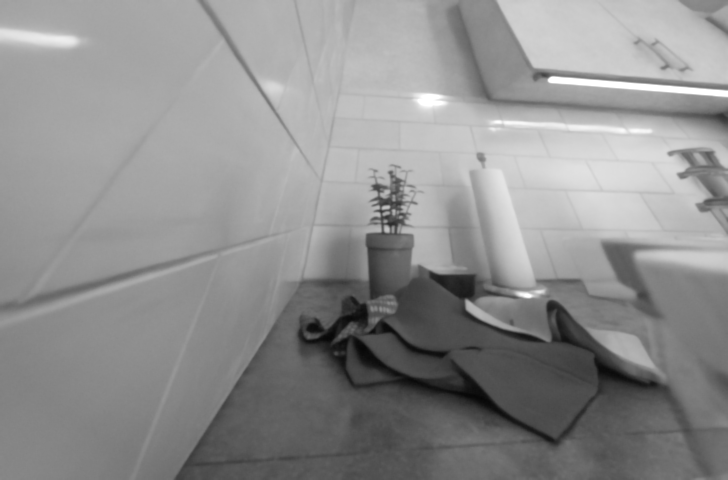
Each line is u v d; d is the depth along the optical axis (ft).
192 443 0.507
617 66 2.691
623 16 3.542
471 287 1.564
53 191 0.213
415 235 2.128
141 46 0.280
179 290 0.404
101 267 0.265
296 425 0.578
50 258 0.223
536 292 1.556
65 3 0.205
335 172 2.408
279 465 0.484
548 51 2.724
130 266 0.302
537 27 3.043
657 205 2.582
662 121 3.427
